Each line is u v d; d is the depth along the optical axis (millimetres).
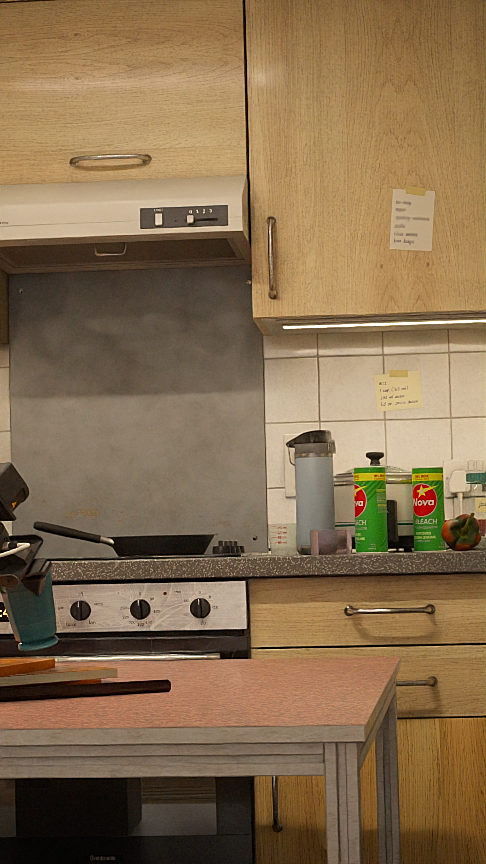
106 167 4006
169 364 4294
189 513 4269
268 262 3922
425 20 3964
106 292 4317
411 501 3903
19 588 2707
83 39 4028
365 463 4241
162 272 4308
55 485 4301
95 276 4322
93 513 4289
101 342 4311
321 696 2590
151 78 4009
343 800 2188
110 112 4013
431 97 3953
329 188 3961
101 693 2686
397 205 3945
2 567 2668
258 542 4251
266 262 3963
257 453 4263
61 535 4004
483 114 3941
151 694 2698
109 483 4290
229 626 3651
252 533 4253
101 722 2278
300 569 3630
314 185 3964
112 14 4026
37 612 2718
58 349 4319
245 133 3984
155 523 4275
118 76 4016
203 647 3653
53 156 4018
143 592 3670
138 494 4282
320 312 3946
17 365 4326
